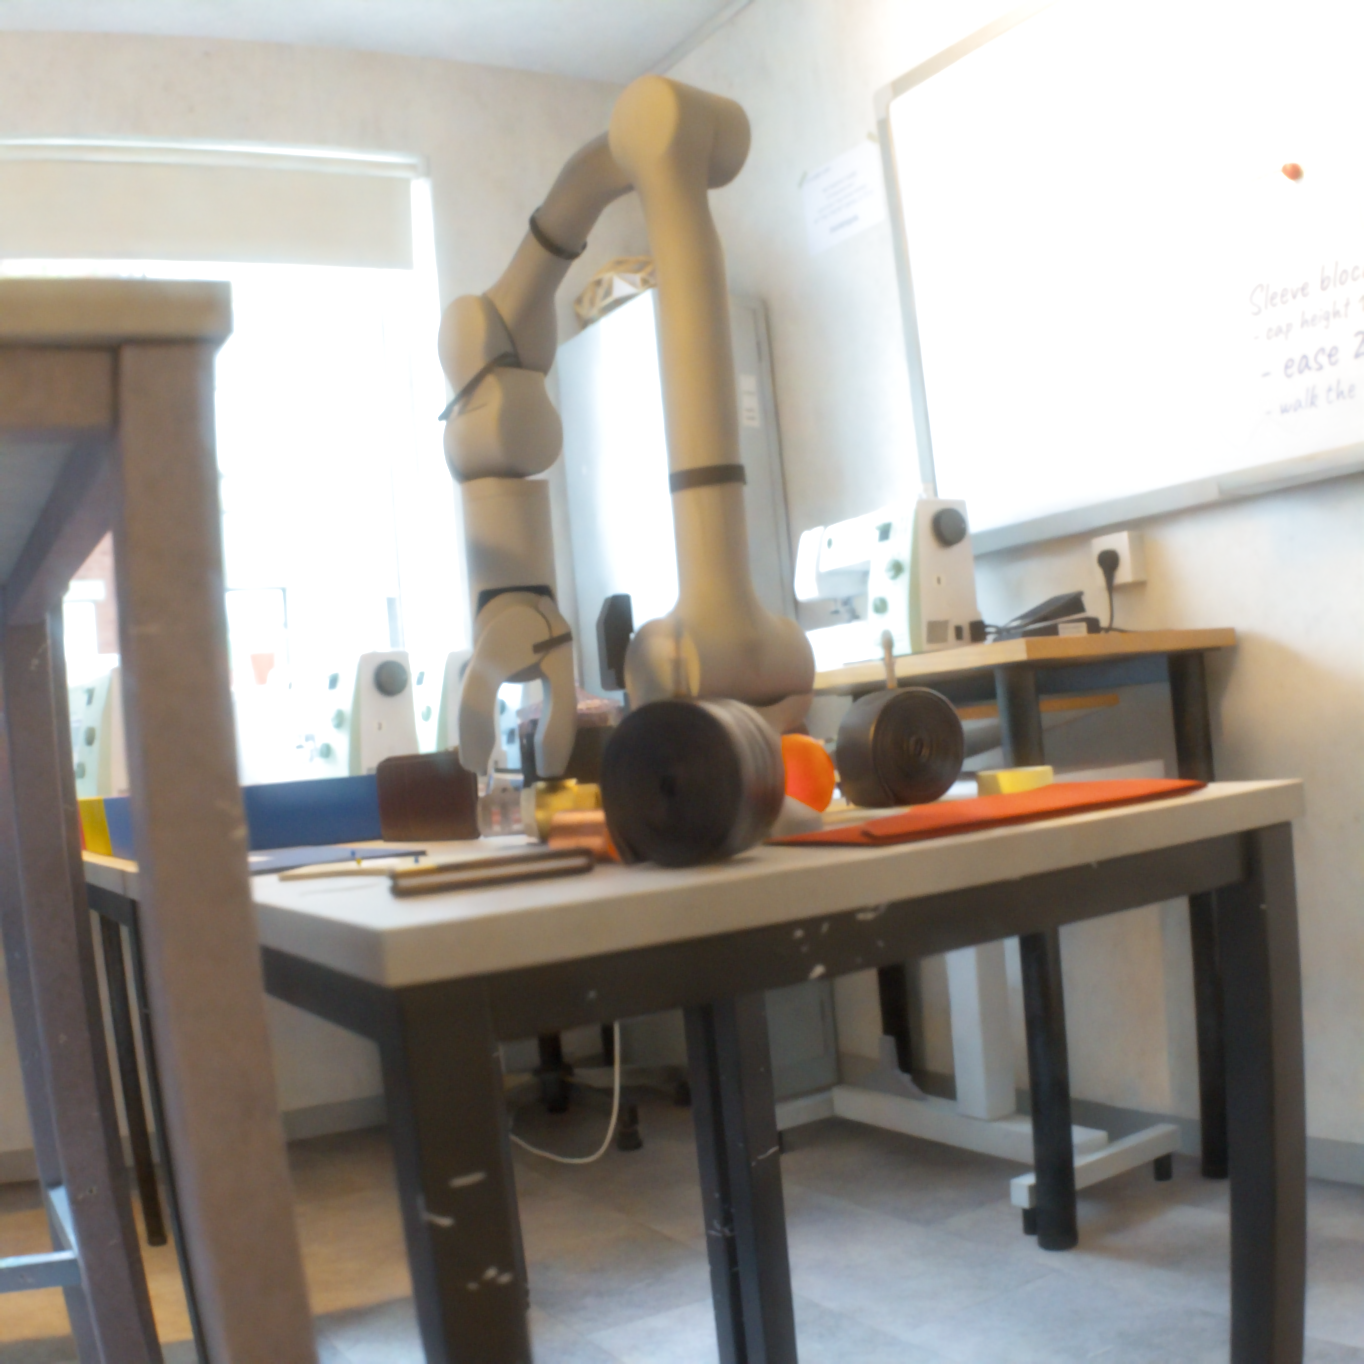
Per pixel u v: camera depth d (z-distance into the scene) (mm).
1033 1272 1951
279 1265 526
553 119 3623
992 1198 2306
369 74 3356
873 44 2911
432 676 2845
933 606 2510
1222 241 2174
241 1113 525
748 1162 1396
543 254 990
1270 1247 858
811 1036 3207
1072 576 2566
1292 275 2066
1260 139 2083
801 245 3184
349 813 1287
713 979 661
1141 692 2444
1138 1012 2482
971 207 2662
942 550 2530
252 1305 518
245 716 3103
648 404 3185
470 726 1010
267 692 2904
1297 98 2010
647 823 736
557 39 3438
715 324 890
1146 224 2304
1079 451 2484
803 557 2806
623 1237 2298
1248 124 2098
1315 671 2133
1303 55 1986
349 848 1105
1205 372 2232
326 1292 2096
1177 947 2401
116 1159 1136
